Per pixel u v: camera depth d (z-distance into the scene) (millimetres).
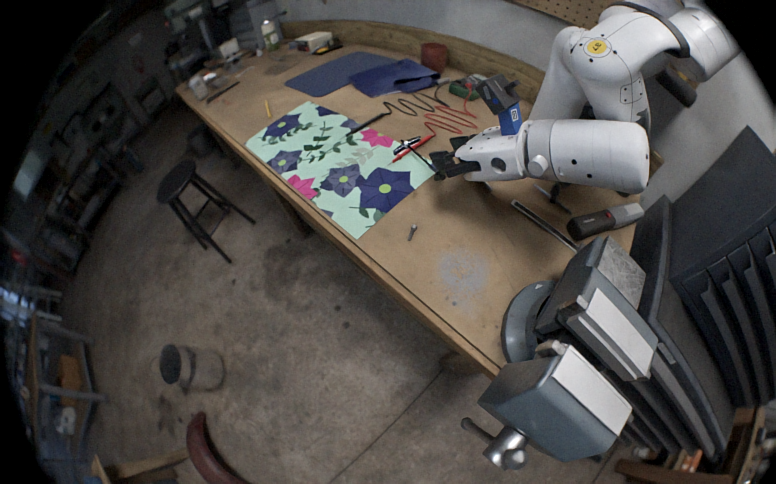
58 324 1010
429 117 507
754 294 110
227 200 1190
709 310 223
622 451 926
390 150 464
